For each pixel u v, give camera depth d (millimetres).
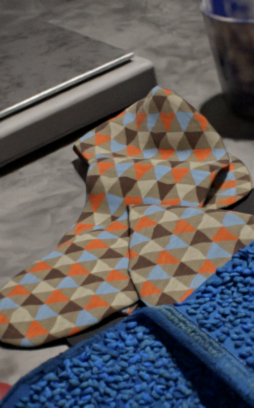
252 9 567
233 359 262
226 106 563
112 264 437
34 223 492
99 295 420
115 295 419
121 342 279
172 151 515
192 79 600
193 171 478
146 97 528
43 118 540
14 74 576
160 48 648
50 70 572
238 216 440
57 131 548
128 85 566
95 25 702
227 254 427
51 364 273
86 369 272
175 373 270
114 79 561
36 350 408
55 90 551
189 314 277
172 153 515
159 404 266
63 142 559
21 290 433
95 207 486
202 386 267
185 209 450
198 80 597
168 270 424
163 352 274
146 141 521
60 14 733
